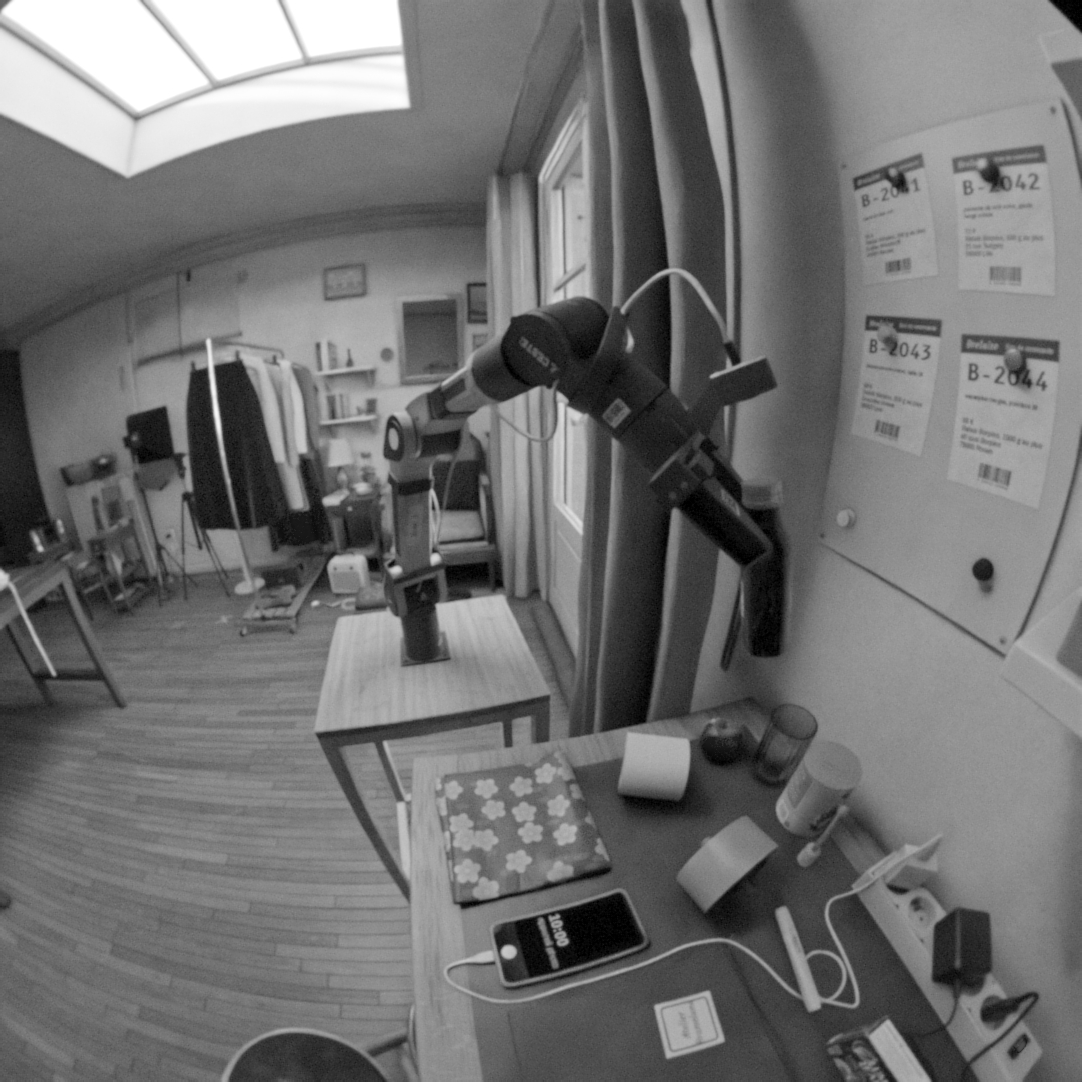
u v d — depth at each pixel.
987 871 0.189
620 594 0.584
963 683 0.272
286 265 2.154
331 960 0.685
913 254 0.249
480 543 2.435
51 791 0.845
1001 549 0.230
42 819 0.720
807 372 0.461
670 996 0.227
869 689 0.403
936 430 0.288
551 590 2.354
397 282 2.382
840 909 0.276
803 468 0.504
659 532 0.581
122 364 2.071
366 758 1.362
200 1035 0.382
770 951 0.259
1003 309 0.178
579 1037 0.201
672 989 0.233
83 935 0.458
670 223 0.361
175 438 2.425
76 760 1.030
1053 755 0.158
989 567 0.242
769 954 0.256
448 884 0.363
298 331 2.370
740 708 0.599
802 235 0.393
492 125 1.301
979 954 0.123
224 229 1.797
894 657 0.368
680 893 0.341
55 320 1.674
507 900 0.348
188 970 0.530
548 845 0.404
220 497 1.818
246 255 2.043
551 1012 0.224
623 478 0.522
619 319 0.287
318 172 1.482
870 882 0.270
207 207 1.452
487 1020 0.228
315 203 1.834
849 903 0.279
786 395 0.512
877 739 0.382
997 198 0.132
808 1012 0.187
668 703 0.589
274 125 0.968
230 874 0.844
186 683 1.632
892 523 0.362
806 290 0.421
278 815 1.082
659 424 0.271
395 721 0.564
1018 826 0.173
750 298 0.535
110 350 1.991
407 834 0.968
